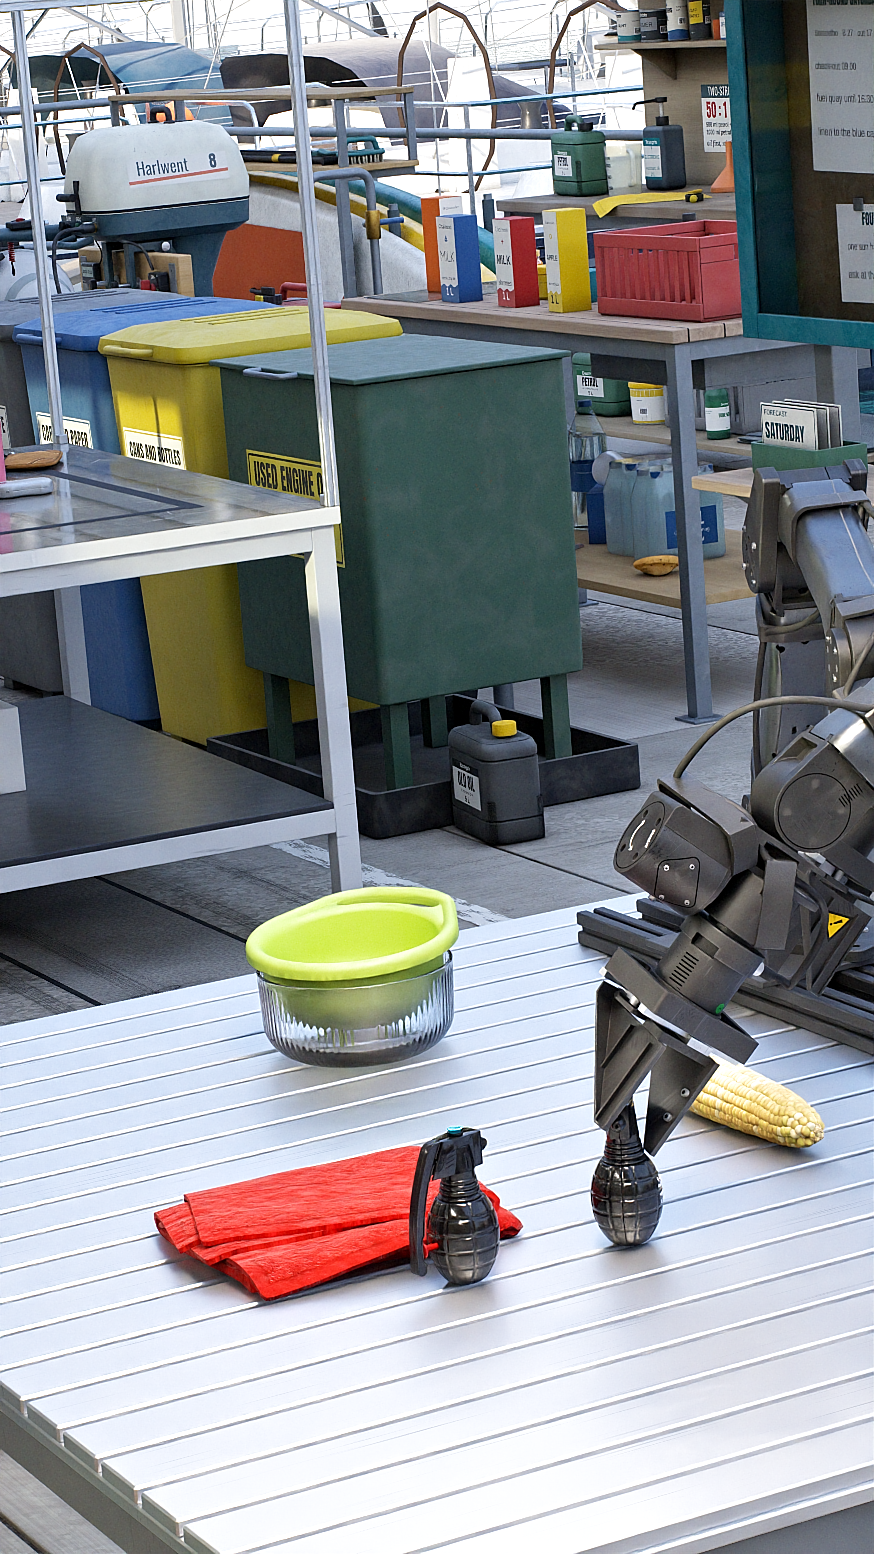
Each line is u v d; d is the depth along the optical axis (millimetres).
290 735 7825
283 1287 2604
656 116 12242
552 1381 2422
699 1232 2678
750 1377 2403
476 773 7133
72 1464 2395
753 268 5908
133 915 6815
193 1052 3219
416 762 7865
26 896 7018
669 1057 2679
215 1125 3012
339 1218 2674
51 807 6654
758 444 5861
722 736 7947
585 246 8459
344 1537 2207
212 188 10431
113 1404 2440
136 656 8382
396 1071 3128
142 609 8361
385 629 7267
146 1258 2712
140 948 6581
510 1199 2780
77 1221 2806
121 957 6530
